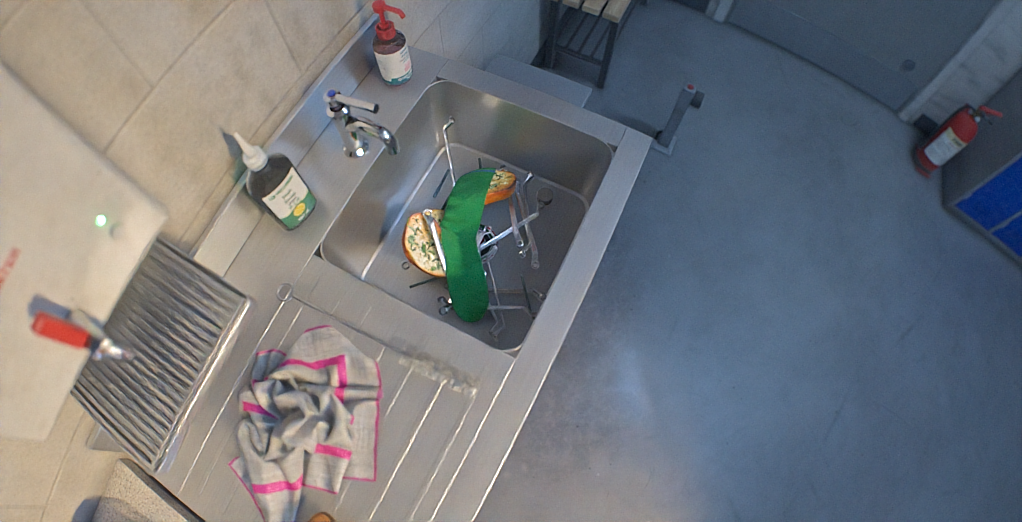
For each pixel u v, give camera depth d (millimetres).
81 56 364
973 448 1358
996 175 1369
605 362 1552
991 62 1319
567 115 823
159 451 448
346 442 629
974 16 1228
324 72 759
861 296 1598
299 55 689
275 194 659
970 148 1572
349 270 878
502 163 1017
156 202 431
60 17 319
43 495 484
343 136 753
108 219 375
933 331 1536
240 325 505
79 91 381
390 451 644
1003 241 1575
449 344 693
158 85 478
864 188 1758
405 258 950
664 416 1486
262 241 755
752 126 1859
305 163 803
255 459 606
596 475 1432
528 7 1526
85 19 347
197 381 475
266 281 731
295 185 688
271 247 751
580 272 725
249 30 570
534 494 1418
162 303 505
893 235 1682
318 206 773
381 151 807
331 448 641
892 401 1456
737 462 1424
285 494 615
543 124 845
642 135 807
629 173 781
